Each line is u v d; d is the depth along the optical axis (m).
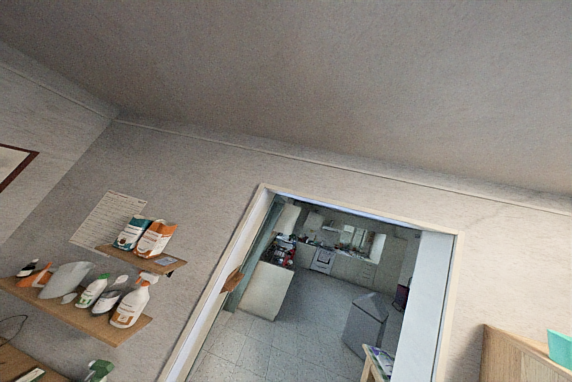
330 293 2.929
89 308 0.594
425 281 0.652
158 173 0.834
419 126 0.467
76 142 0.880
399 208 0.670
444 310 0.547
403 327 0.660
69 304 0.589
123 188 0.825
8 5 0.425
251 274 1.900
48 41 0.528
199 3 0.303
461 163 0.597
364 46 0.301
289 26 0.301
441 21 0.241
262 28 0.317
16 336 0.651
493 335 0.500
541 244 0.586
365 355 1.614
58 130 0.805
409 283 3.320
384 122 0.489
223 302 1.011
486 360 0.492
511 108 0.344
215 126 0.862
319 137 0.684
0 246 0.785
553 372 0.384
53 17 0.425
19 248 0.773
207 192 0.774
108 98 0.868
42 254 0.752
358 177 0.728
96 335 0.513
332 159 0.768
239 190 0.762
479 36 0.247
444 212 0.649
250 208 0.717
